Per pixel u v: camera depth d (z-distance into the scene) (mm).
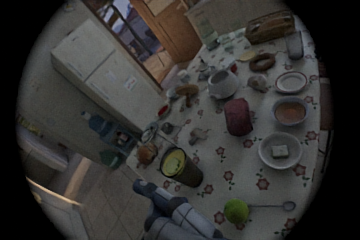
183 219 116
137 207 1463
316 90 359
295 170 292
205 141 511
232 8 1604
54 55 1264
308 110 320
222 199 357
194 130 570
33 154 3325
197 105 671
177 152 399
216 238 101
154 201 146
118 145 2312
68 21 1763
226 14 1706
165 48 3249
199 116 614
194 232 105
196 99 706
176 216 121
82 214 1986
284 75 454
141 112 1994
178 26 2537
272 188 302
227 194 357
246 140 418
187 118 656
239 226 294
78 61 1427
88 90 1689
